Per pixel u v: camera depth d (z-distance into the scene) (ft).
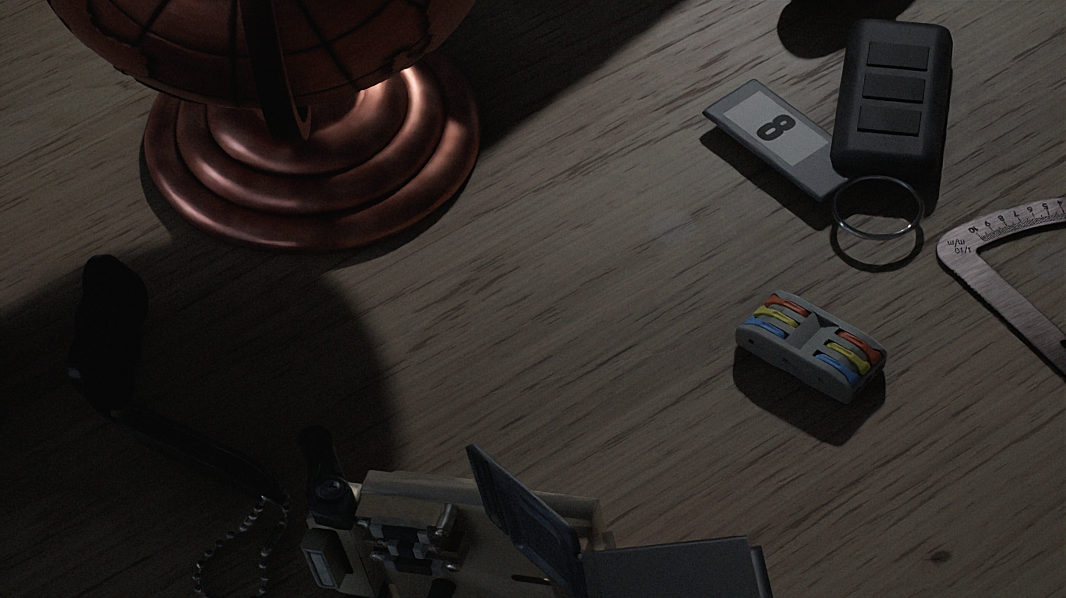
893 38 2.648
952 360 2.477
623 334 2.511
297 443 2.457
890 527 2.377
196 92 2.276
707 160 2.626
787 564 2.360
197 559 2.390
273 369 2.506
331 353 2.513
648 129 2.652
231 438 2.463
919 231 2.564
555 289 2.544
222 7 2.161
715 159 2.626
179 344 2.527
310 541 2.231
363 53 2.235
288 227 2.564
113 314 2.482
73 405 2.493
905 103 2.599
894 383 2.465
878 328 2.501
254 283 2.564
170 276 2.574
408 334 2.522
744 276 2.543
